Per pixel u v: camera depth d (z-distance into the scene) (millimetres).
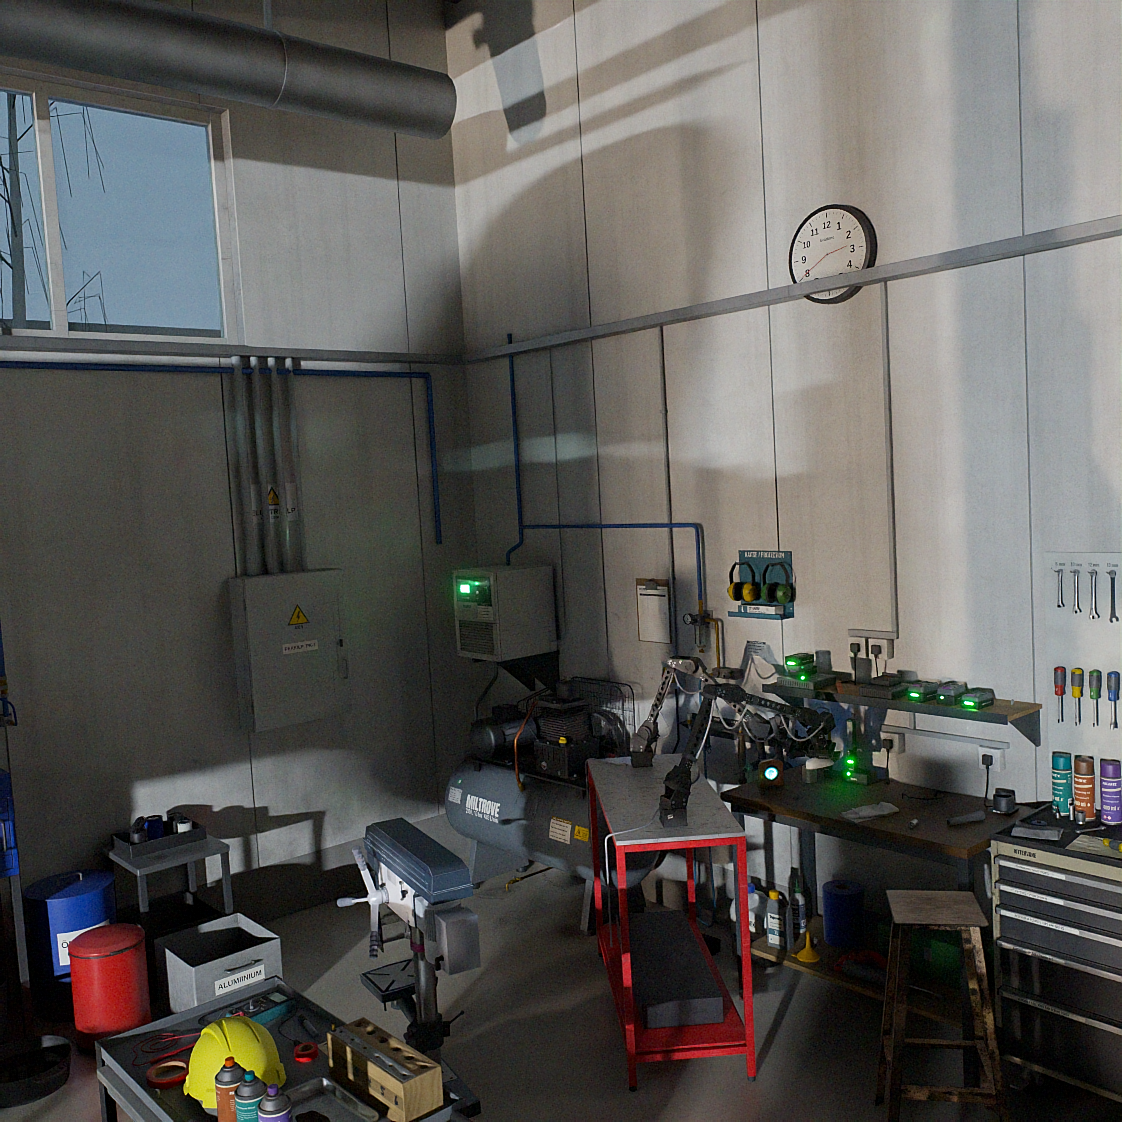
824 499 4709
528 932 5435
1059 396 3918
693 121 5063
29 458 4949
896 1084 3458
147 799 5330
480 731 5872
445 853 3712
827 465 4682
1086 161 3776
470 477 6575
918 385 4328
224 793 5590
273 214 5707
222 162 5613
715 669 5186
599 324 5650
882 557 4520
